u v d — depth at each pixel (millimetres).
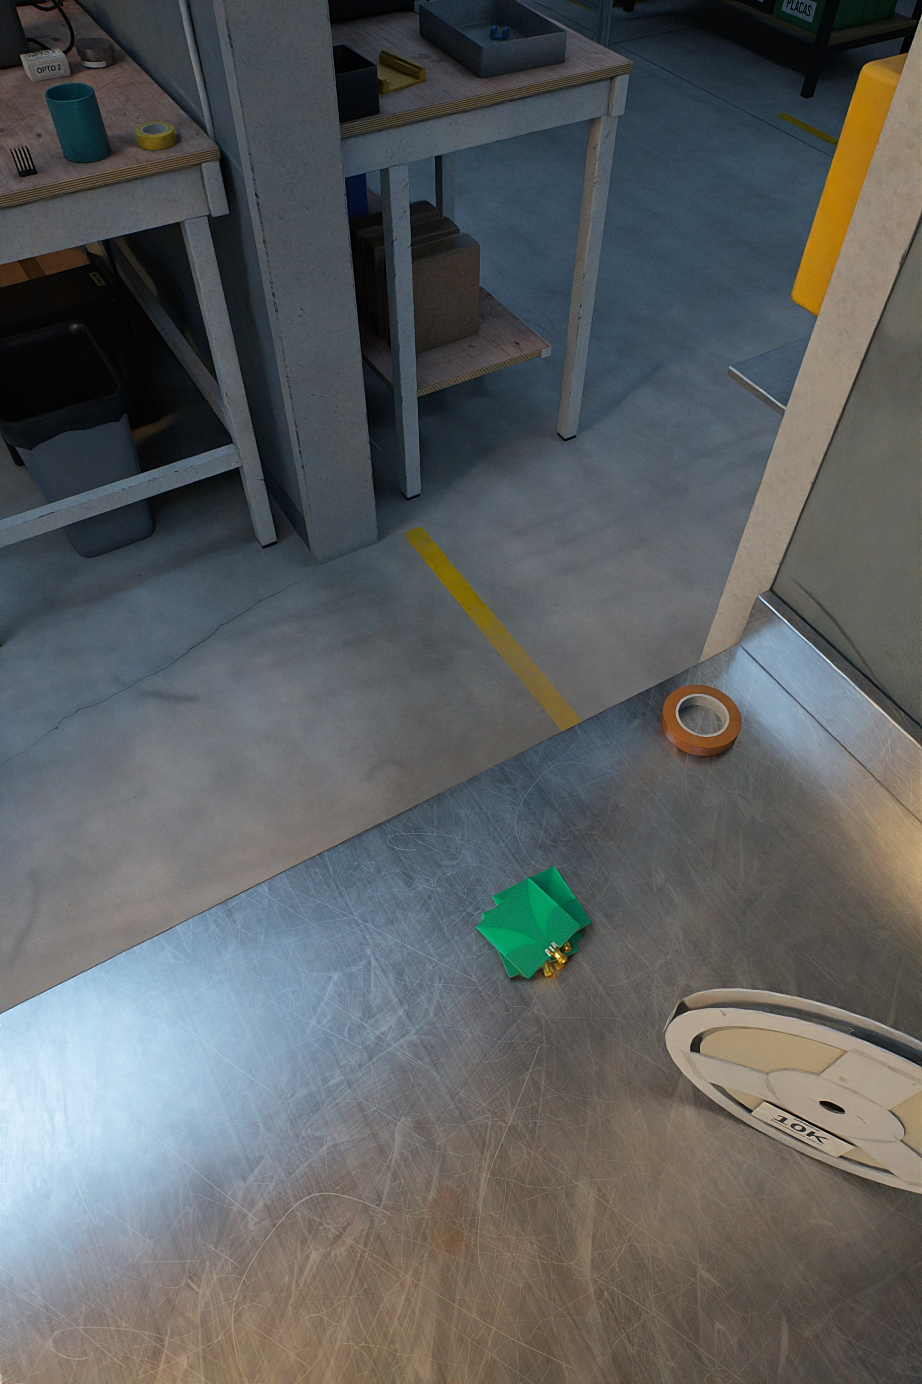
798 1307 479
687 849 644
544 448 2324
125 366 2213
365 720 1791
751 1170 519
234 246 1624
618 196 3202
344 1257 491
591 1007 575
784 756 694
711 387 2497
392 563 2061
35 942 1505
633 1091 544
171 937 600
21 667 1863
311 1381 458
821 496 637
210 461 1846
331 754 1741
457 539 2113
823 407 599
